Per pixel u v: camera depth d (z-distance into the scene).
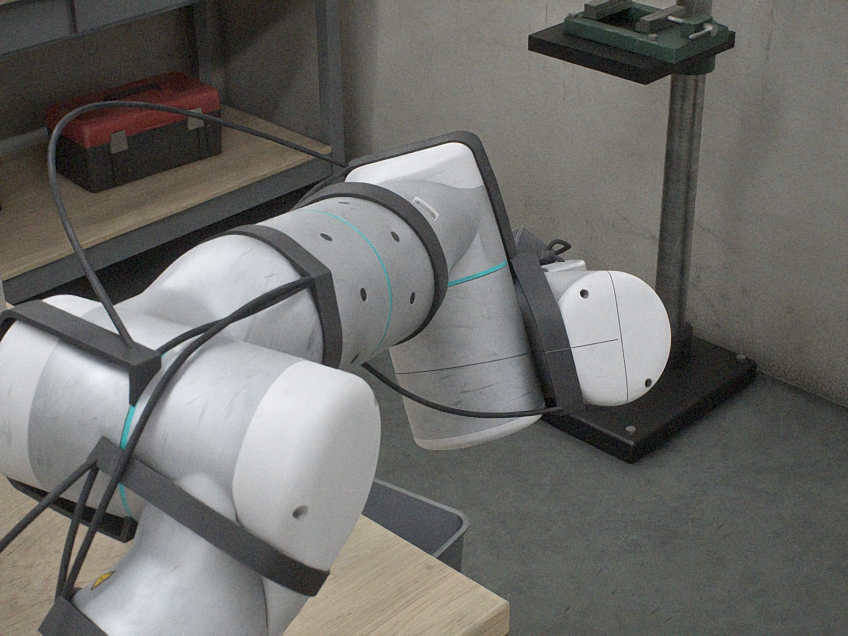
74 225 3.620
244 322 0.808
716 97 3.286
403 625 1.407
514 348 1.081
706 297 3.511
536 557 2.897
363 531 1.532
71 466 0.726
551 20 3.538
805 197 3.218
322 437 0.690
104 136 3.725
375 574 1.472
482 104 3.799
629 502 3.046
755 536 2.945
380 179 1.025
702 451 3.199
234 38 4.419
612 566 2.871
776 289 3.360
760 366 3.472
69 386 0.722
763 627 2.716
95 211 3.687
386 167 1.038
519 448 3.217
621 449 3.158
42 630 0.695
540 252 1.268
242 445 0.691
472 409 1.069
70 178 3.841
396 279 0.922
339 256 0.872
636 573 2.852
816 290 3.285
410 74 3.945
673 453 3.194
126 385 0.714
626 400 1.098
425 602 1.435
